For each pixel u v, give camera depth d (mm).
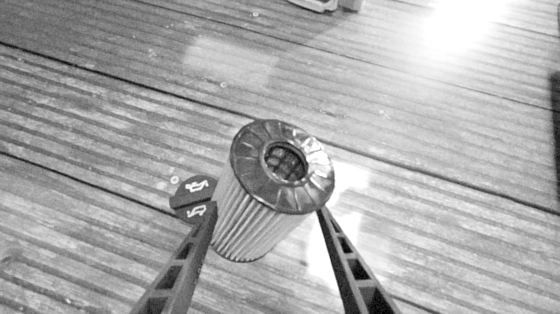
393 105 369
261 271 285
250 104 368
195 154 338
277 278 283
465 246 297
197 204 290
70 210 309
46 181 323
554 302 276
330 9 421
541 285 282
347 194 319
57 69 389
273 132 159
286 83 382
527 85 383
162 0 446
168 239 297
